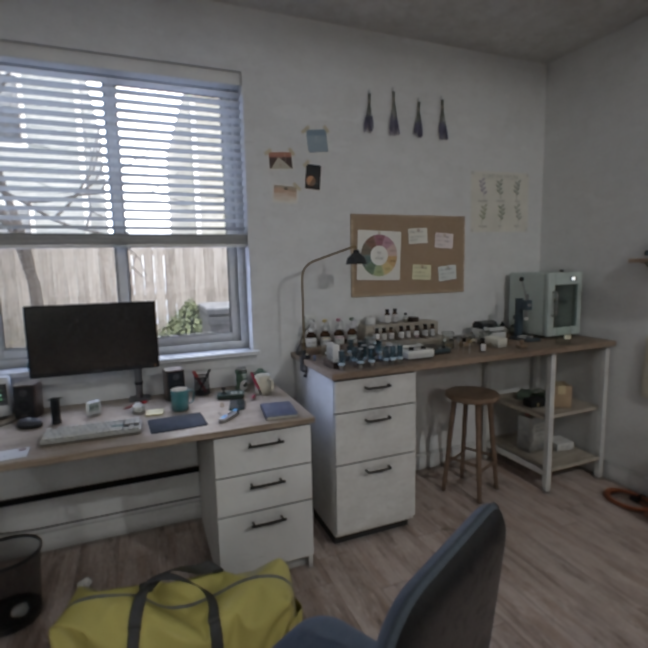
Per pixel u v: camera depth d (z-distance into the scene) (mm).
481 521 782
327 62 2613
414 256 2956
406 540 2363
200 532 2472
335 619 1209
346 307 2828
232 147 2524
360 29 2665
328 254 2745
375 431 2292
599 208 2917
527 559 2193
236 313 2718
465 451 2989
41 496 2238
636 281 2733
